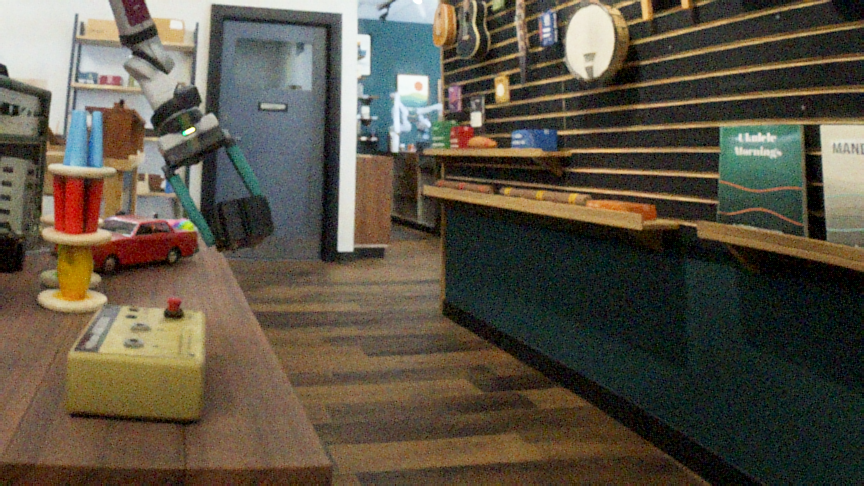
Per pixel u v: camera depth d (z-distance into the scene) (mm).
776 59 1407
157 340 408
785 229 1298
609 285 1948
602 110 2101
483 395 2037
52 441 326
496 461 1570
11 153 1049
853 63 1235
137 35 787
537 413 1875
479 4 2989
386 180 5154
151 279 790
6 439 323
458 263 3094
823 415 1273
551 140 2304
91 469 303
